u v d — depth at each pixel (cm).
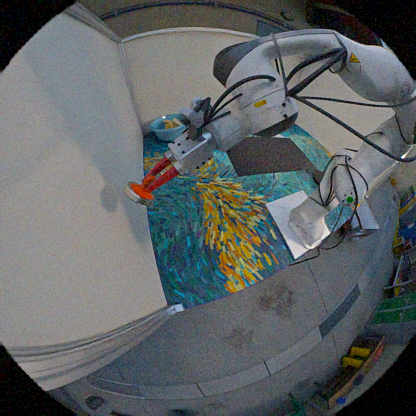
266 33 54.0
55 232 10.5
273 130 18.3
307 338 71.1
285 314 91.5
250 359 69.6
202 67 67.3
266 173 73.3
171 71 64.5
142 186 25.9
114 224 28.5
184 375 61.1
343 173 24.4
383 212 137.5
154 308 30.8
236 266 48.9
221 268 48.8
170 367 66.1
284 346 72.1
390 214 132.1
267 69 11.6
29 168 6.7
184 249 52.9
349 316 68.3
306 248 48.9
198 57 59.1
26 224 6.0
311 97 11.3
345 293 87.2
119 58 38.6
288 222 56.3
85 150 20.5
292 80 82.4
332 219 56.8
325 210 38.5
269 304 99.3
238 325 91.3
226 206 62.7
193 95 87.4
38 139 7.5
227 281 46.1
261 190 67.2
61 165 13.2
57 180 12.2
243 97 16.2
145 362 66.4
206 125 23.6
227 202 63.8
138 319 21.0
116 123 40.8
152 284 37.7
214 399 39.9
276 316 91.9
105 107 30.3
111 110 35.6
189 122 20.6
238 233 55.9
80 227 16.2
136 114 82.9
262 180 70.7
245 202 63.6
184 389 49.3
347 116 56.2
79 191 17.7
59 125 11.5
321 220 44.2
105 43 17.3
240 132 23.8
